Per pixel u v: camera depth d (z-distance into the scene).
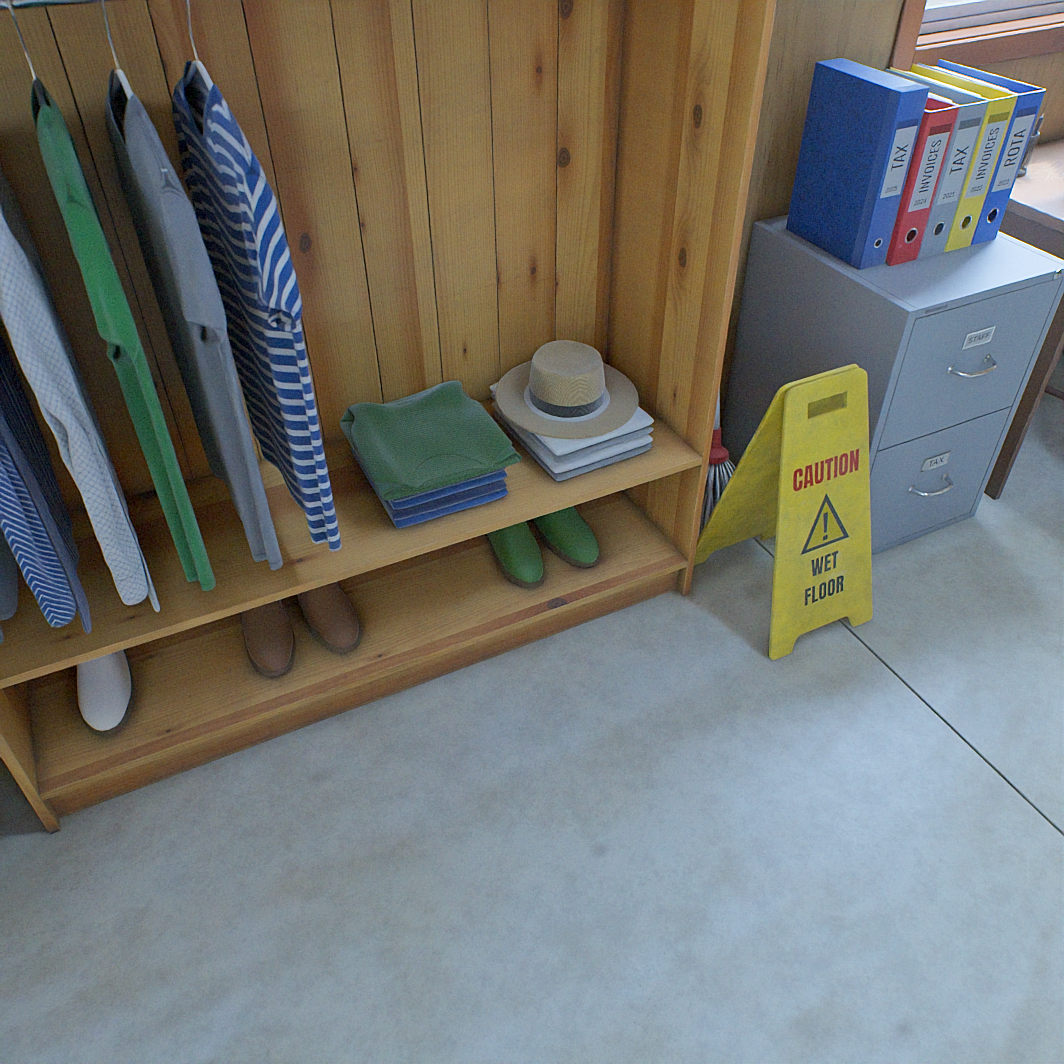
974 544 2.397
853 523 2.043
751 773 1.868
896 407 2.037
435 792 1.838
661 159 1.796
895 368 1.954
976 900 1.663
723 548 2.390
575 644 2.138
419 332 1.972
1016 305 2.014
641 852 1.736
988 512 2.496
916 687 2.036
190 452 1.897
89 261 1.146
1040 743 1.922
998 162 1.988
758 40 1.464
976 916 1.641
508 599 2.082
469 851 1.740
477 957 1.589
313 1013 1.521
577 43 1.759
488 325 2.040
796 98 2.072
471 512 1.845
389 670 1.932
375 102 1.657
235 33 1.498
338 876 1.704
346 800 1.826
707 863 1.719
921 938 1.611
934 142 1.871
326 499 1.521
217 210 1.392
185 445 1.883
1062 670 2.072
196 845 1.754
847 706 1.997
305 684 1.897
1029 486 2.581
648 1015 1.515
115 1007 1.532
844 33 2.030
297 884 1.692
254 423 1.767
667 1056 1.469
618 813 1.800
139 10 1.423
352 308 1.870
